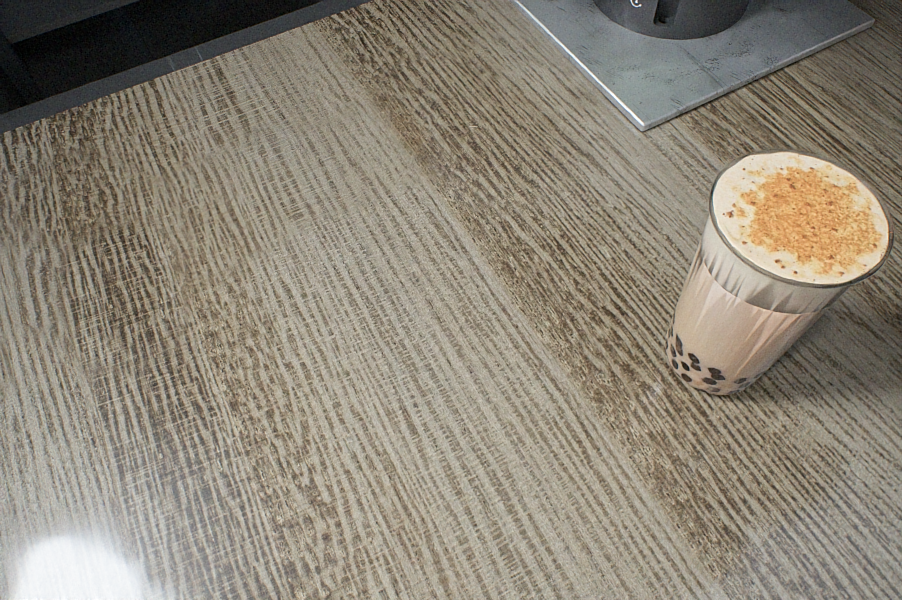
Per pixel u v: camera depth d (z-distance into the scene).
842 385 0.481
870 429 0.463
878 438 0.460
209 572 0.424
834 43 0.668
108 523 0.441
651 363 0.493
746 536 0.428
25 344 0.512
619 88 0.631
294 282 0.537
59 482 0.456
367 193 0.583
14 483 0.456
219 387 0.490
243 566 0.425
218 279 0.540
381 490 0.449
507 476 0.452
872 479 0.445
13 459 0.465
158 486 0.453
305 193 0.585
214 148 0.615
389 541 0.431
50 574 0.425
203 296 0.532
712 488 0.445
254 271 0.543
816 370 0.487
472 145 0.610
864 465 0.450
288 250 0.553
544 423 0.471
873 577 0.414
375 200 0.579
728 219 0.358
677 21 0.651
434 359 0.498
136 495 0.450
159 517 0.442
